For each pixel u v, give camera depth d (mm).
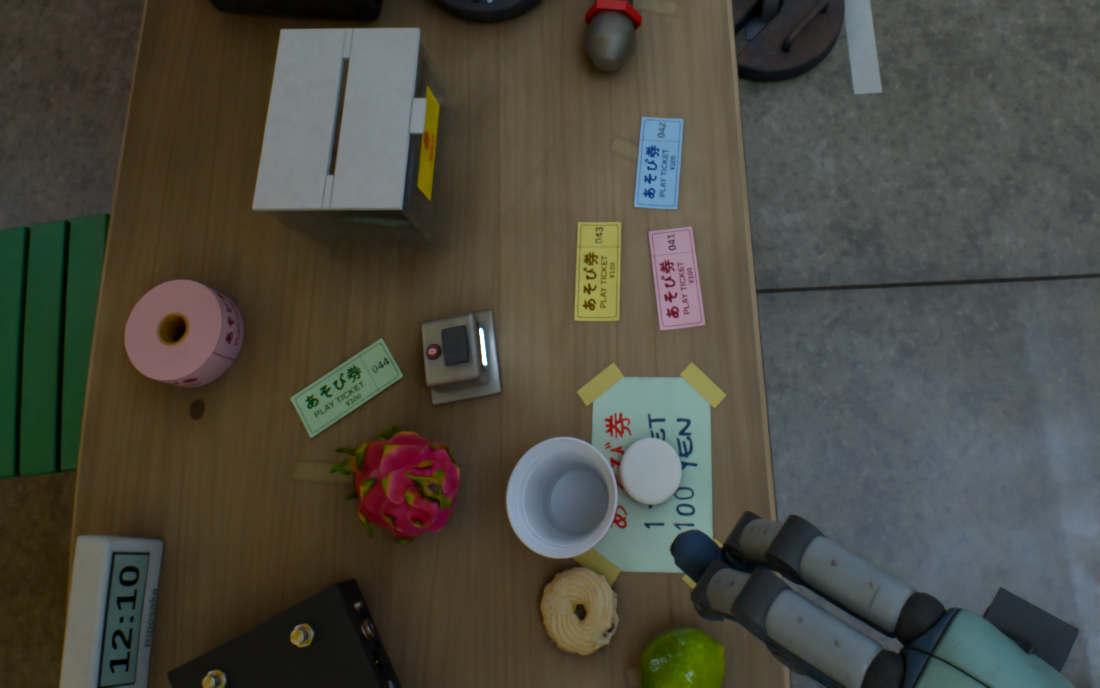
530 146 884
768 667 722
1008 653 300
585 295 830
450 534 770
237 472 797
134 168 901
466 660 737
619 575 751
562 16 930
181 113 918
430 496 684
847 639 316
